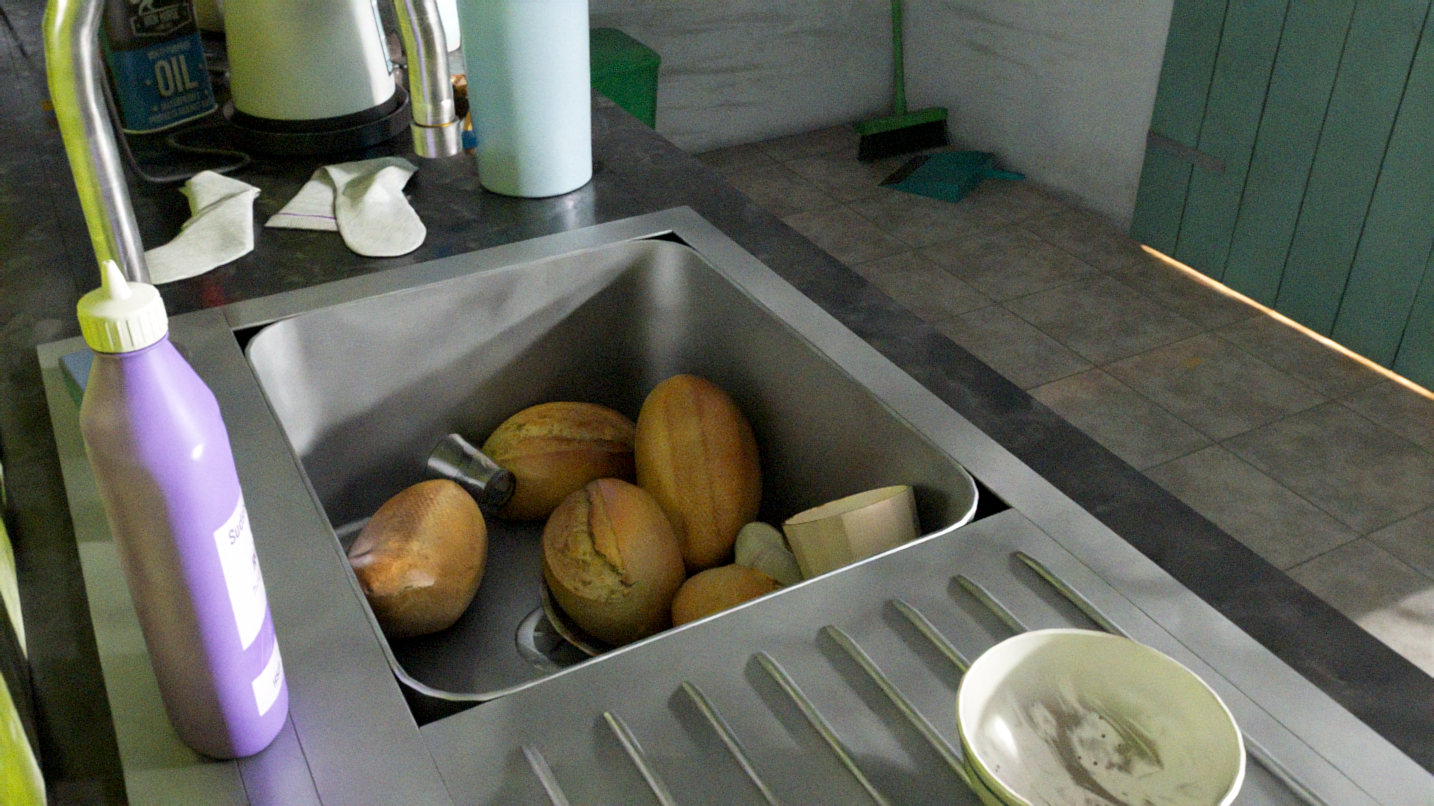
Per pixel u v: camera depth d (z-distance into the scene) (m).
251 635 0.564
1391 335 2.434
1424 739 0.607
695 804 0.569
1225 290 2.779
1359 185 2.414
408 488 0.971
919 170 3.340
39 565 0.712
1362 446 2.273
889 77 3.643
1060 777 0.568
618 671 0.638
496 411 1.067
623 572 0.871
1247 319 2.670
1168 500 0.765
